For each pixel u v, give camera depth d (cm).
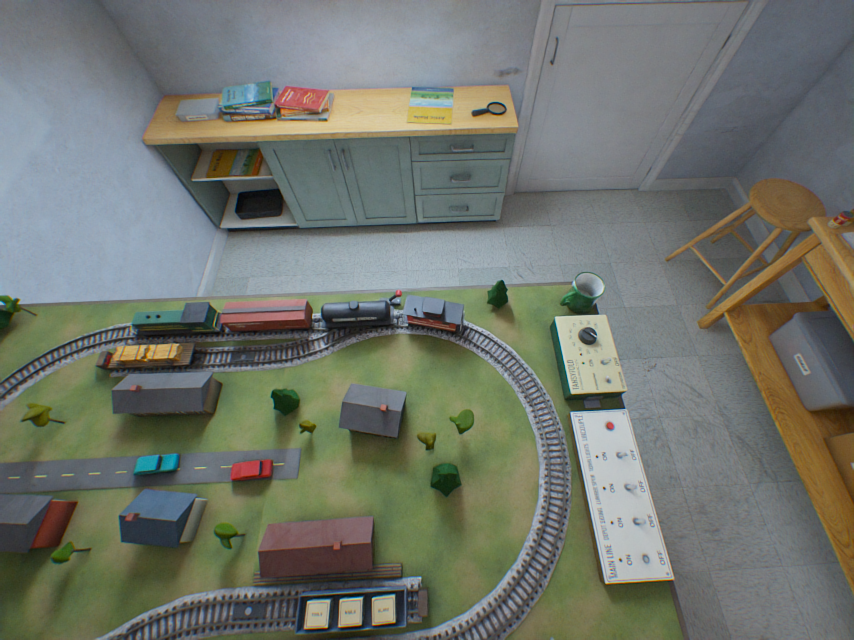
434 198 211.0
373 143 177.8
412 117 174.2
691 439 176.9
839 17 168.9
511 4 158.9
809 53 182.4
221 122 173.1
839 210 187.1
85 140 142.2
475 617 74.0
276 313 96.7
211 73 177.3
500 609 74.5
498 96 182.8
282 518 82.9
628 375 192.2
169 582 77.4
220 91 184.8
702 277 221.3
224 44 167.0
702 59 182.6
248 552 79.9
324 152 181.6
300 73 179.3
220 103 169.6
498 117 174.9
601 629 73.7
